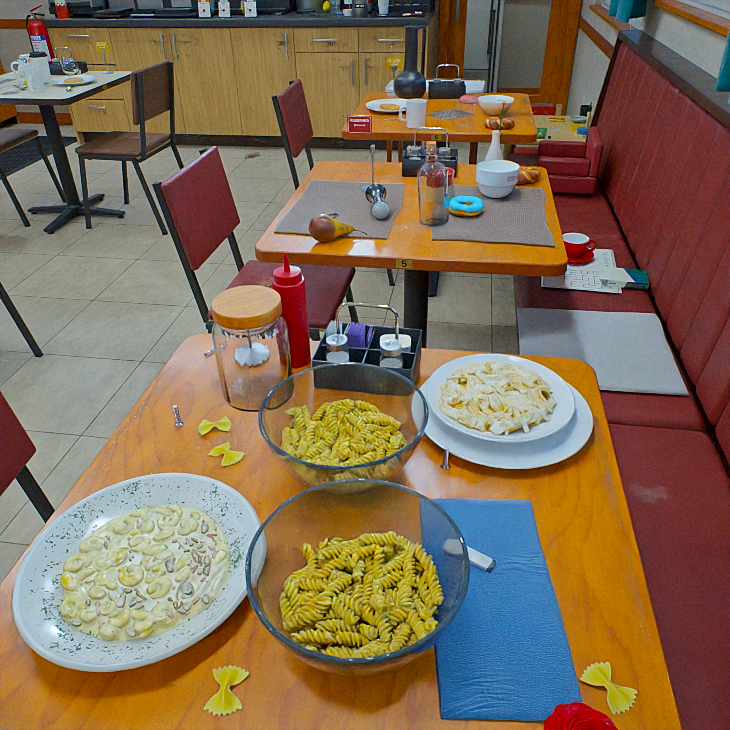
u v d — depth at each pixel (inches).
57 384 95.01
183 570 29.28
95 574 29.46
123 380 95.52
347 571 28.12
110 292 119.63
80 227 147.26
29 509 74.13
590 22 169.85
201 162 75.24
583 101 170.13
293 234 64.70
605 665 26.00
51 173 157.68
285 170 180.27
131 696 25.44
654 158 85.45
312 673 26.06
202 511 32.76
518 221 66.10
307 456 33.92
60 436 84.98
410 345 44.20
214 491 33.12
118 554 30.01
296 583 27.24
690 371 62.37
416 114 97.80
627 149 98.18
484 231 64.08
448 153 77.58
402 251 60.66
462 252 60.17
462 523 32.32
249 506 31.71
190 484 33.59
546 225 64.93
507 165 72.78
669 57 89.40
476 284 119.25
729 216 59.66
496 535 31.64
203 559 29.98
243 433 38.79
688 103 75.89
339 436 35.70
